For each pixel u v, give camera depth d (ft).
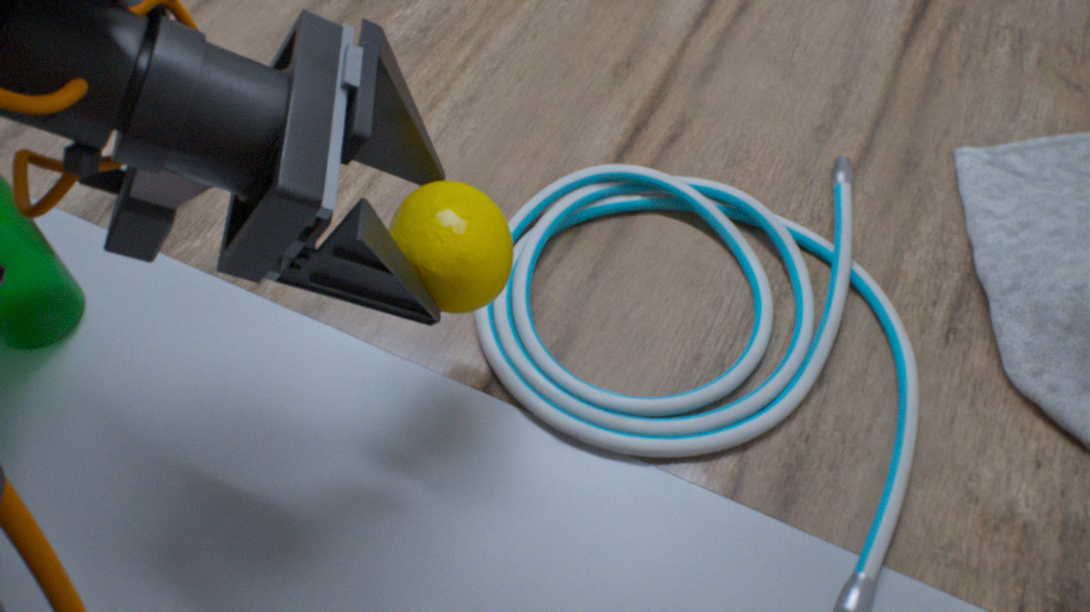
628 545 1.551
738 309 1.838
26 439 1.666
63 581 0.638
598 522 1.575
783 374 1.705
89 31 1.064
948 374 1.749
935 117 2.168
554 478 1.623
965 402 1.713
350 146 1.222
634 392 1.724
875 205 2.003
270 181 1.198
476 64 2.278
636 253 1.922
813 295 1.859
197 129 1.135
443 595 1.500
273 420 1.690
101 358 1.769
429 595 1.500
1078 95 2.214
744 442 1.663
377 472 1.629
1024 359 1.694
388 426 1.683
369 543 1.552
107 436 1.670
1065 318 1.660
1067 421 1.645
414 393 1.725
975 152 2.034
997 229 1.864
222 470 1.631
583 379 1.741
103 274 1.890
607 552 1.543
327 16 2.389
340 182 2.041
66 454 1.649
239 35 2.343
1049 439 1.667
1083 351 1.649
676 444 1.620
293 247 1.250
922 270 1.897
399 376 1.747
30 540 0.607
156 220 1.313
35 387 1.731
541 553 1.542
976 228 1.891
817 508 1.588
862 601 1.448
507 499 1.599
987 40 2.336
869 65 2.278
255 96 1.165
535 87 2.228
